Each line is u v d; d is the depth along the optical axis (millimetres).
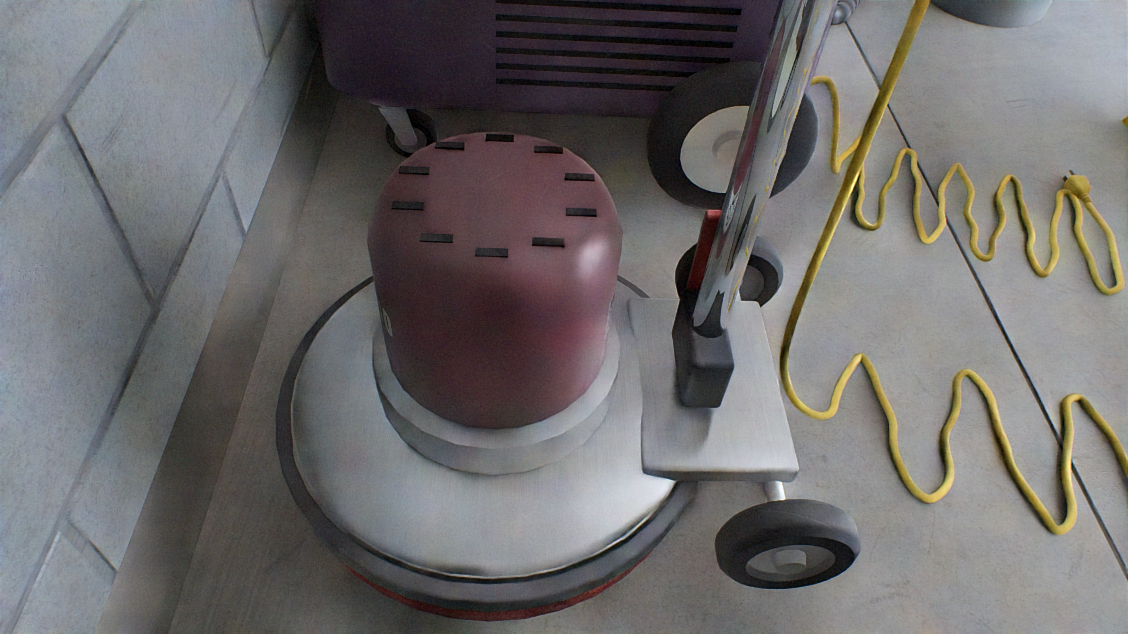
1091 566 799
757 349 827
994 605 765
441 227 583
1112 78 1463
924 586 773
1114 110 1388
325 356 799
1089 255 1109
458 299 566
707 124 1021
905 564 788
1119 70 1485
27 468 513
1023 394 944
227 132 838
